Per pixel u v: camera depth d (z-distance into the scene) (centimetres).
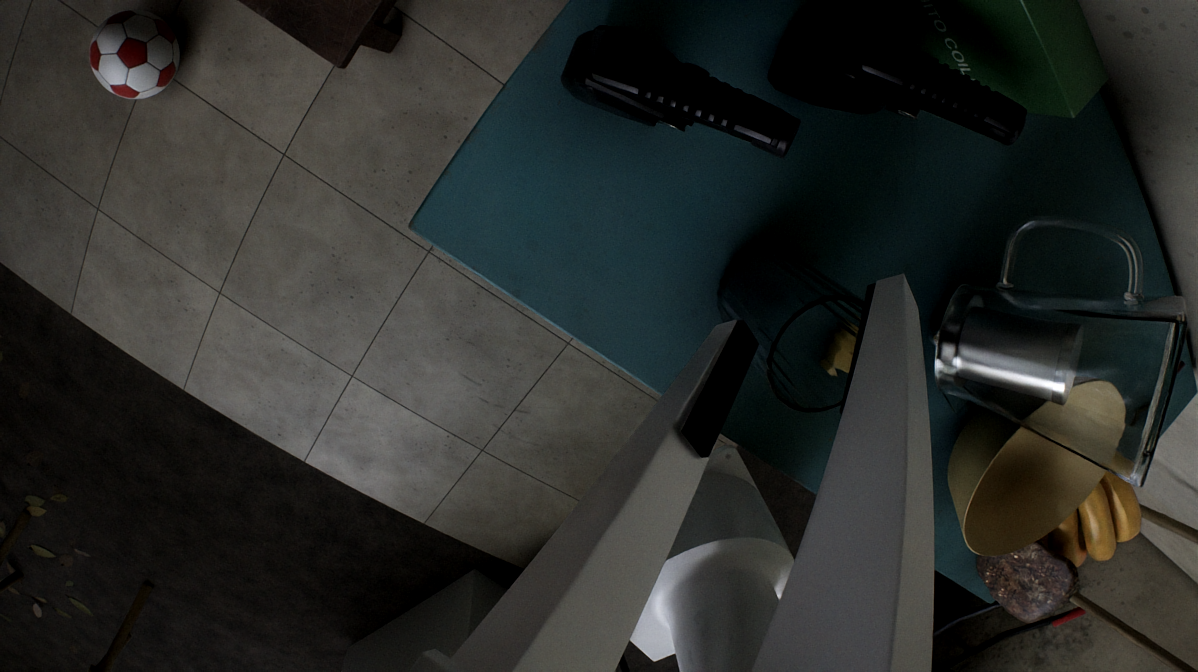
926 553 5.1
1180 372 46.0
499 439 138.6
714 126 19.7
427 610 158.5
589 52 18.3
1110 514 41.7
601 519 7.8
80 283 103.3
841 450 6.1
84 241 99.4
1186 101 25.9
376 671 149.9
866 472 5.5
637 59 17.7
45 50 79.1
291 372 122.6
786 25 27.1
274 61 92.2
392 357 124.6
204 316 112.9
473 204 29.4
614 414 139.6
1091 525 42.5
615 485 8.4
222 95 93.0
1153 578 136.8
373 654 158.6
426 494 143.8
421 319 121.5
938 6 20.7
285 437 130.3
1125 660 130.1
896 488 5.1
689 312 34.1
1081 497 40.8
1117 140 32.4
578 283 32.3
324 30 56.3
